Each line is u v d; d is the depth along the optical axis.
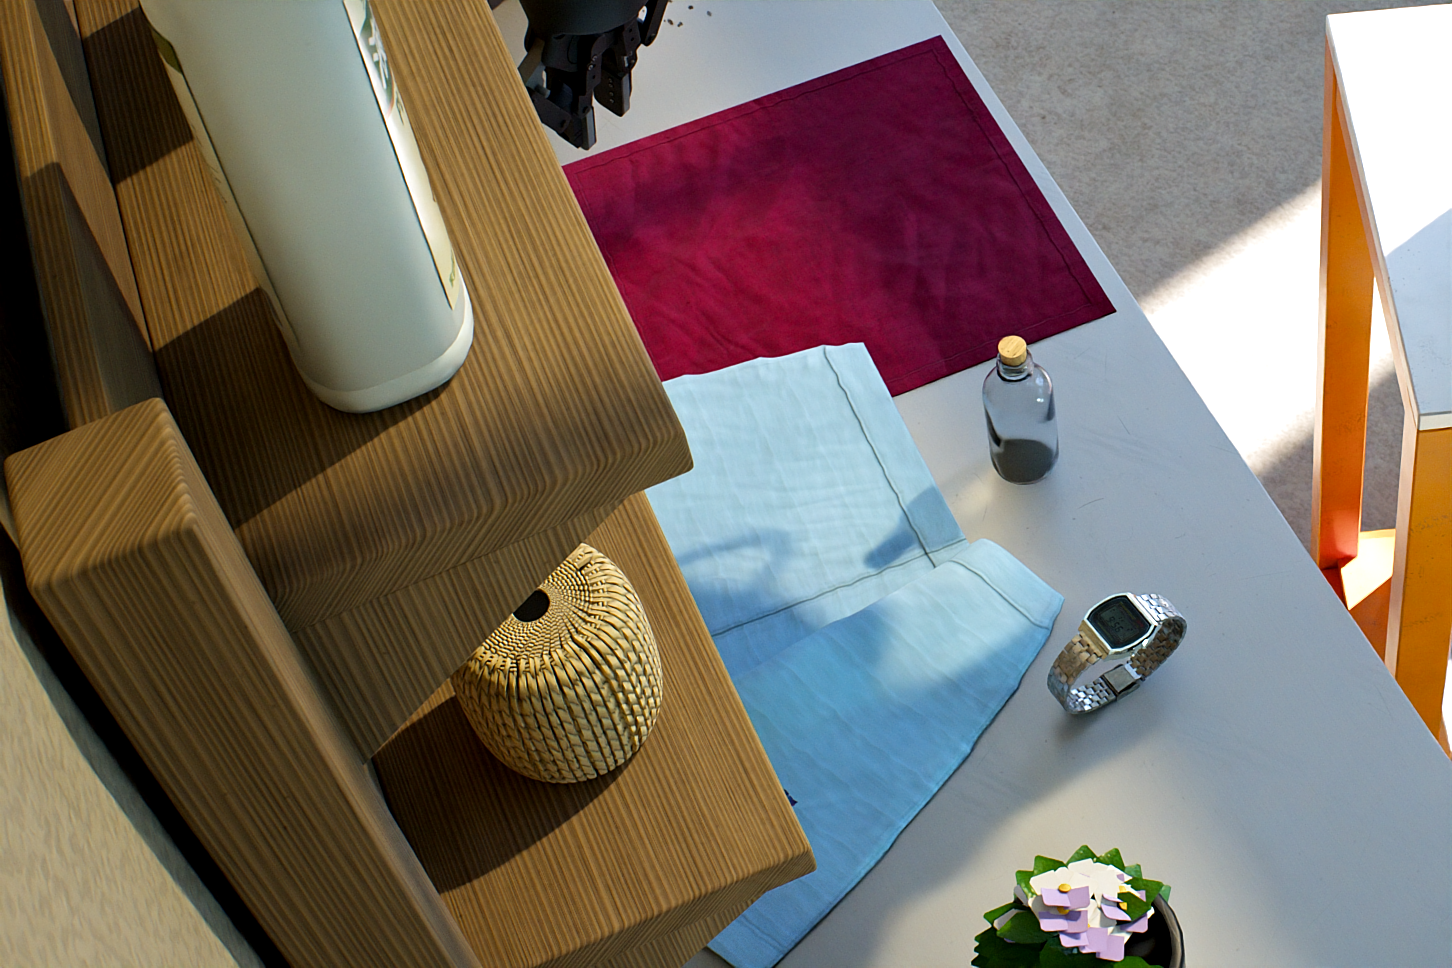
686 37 1.613
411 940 0.675
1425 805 1.206
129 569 0.521
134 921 0.517
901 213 1.494
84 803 0.517
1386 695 1.251
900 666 1.259
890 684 1.254
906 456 1.361
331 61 0.569
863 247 1.476
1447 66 1.632
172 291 0.693
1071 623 1.287
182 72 0.557
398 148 0.606
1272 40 2.775
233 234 0.708
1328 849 1.190
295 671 0.603
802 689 1.237
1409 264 1.511
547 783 0.850
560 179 0.719
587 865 0.826
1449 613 1.594
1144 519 1.333
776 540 1.323
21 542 0.518
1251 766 1.225
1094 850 1.194
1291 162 2.641
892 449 1.364
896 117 1.552
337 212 0.599
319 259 0.607
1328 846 1.192
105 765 0.558
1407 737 1.233
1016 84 2.737
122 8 0.784
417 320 0.640
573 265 0.695
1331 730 1.238
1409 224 1.534
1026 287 1.450
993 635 1.274
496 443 0.651
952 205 1.498
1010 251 1.470
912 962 1.153
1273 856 1.189
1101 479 1.352
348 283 0.617
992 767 1.228
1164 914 1.084
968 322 1.432
